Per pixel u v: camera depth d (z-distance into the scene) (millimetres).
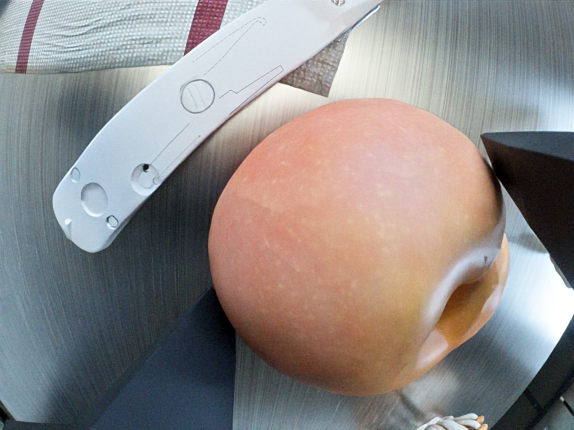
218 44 77
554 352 1039
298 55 82
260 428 167
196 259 119
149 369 55
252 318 54
